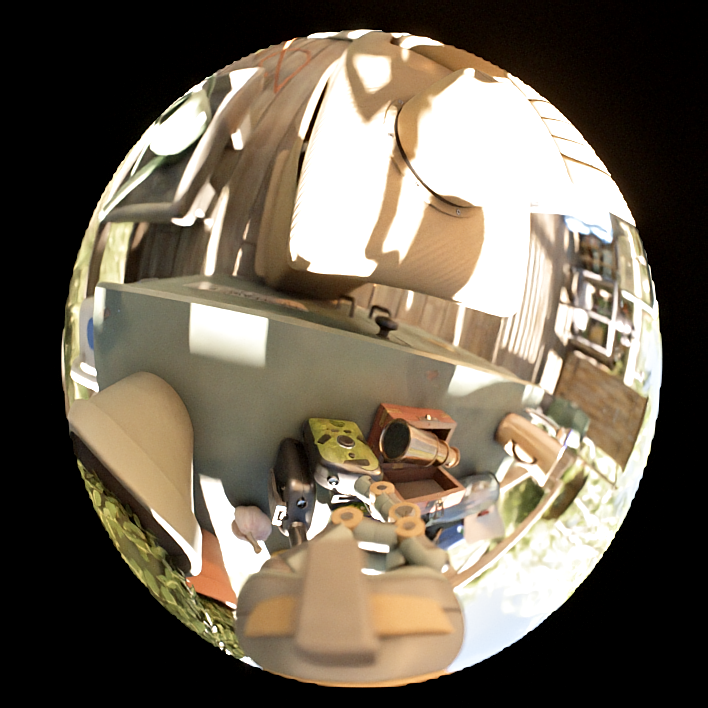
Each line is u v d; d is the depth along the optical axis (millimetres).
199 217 542
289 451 197
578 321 1756
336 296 662
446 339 1234
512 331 1490
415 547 68
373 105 102
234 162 581
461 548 5100
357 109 101
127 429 71
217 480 201
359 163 120
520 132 52
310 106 171
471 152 81
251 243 739
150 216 285
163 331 141
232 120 306
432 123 82
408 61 80
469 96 50
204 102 175
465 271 183
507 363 1581
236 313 166
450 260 172
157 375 147
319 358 207
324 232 134
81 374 155
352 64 81
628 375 2638
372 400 243
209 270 703
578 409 1413
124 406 80
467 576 351
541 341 1777
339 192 125
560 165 51
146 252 538
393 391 250
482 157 79
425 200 142
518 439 336
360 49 68
